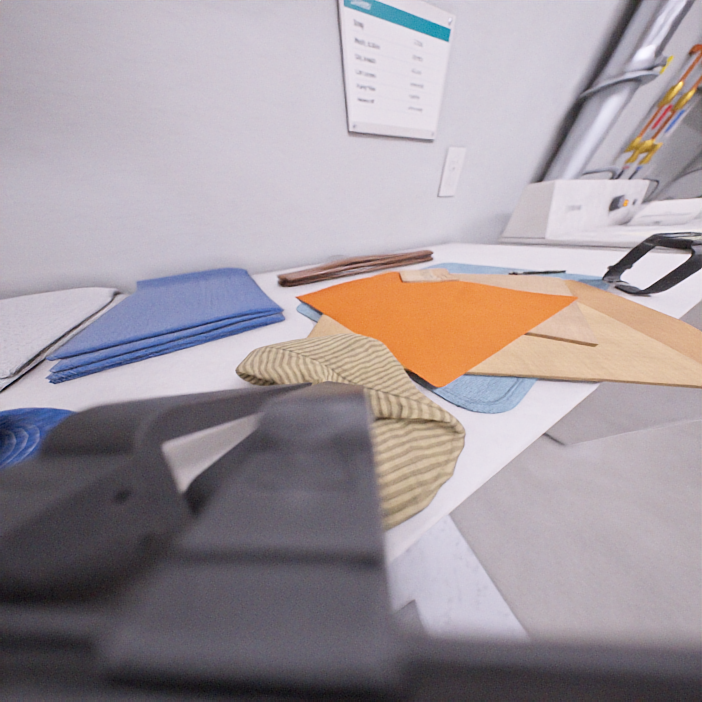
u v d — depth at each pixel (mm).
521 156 571
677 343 136
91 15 204
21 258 291
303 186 385
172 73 245
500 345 135
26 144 234
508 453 84
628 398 527
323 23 269
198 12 227
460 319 167
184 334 175
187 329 184
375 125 366
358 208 463
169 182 305
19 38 197
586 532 561
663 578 484
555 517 592
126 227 317
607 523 573
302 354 114
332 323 188
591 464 704
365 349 117
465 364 123
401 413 85
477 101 421
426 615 458
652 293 203
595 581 487
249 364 107
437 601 473
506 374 115
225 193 342
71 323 228
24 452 91
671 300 193
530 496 639
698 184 1147
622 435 783
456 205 587
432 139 428
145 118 258
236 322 194
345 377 109
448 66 360
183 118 271
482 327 154
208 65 252
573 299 177
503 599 469
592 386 111
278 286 348
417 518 68
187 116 271
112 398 131
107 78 229
